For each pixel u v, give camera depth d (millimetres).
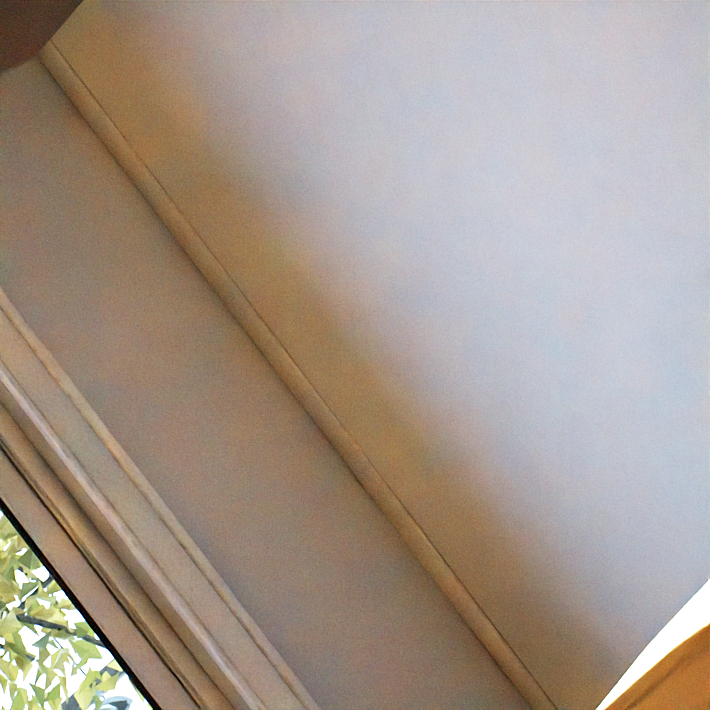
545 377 2050
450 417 2186
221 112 2176
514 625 2304
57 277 2215
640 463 2022
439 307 2104
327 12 1986
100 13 2227
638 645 2174
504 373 2089
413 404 2217
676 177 1797
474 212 1994
